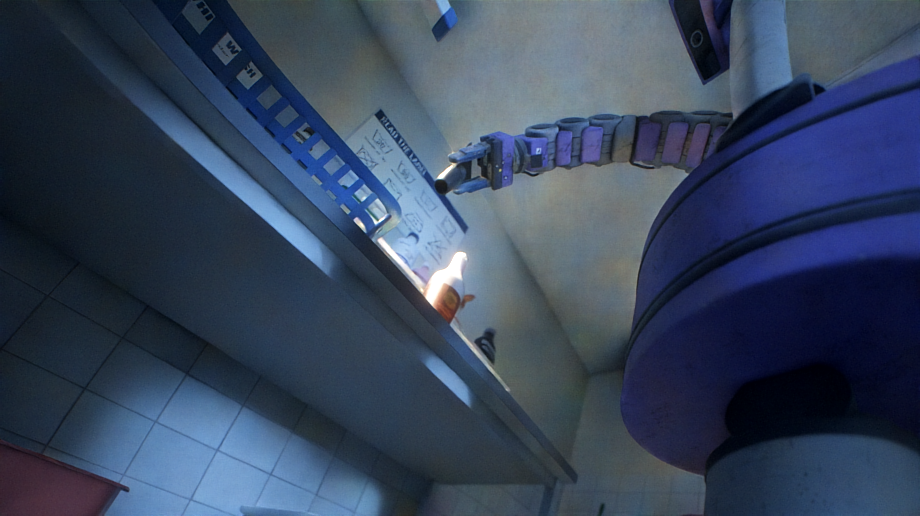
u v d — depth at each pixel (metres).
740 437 0.270
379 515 1.280
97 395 0.667
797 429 0.232
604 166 1.367
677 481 2.017
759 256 0.211
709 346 0.266
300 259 0.461
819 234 0.187
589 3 0.913
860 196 0.180
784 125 0.241
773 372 0.268
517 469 1.091
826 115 0.220
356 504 1.204
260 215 0.400
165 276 0.601
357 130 1.071
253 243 0.493
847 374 0.243
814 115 0.228
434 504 1.492
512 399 0.790
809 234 0.192
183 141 0.322
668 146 0.595
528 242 1.834
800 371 0.254
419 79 1.193
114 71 0.276
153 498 0.766
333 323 0.646
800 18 0.856
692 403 0.335
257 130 0.345
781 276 0.196
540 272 2.001
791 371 0.259
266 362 0.845
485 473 1.194
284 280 0.560
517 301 1.917
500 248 1.772
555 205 1.599
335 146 0.534
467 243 1.570
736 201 0.245
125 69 0.281
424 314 0.575
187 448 0.815
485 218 1.663
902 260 0.161
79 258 0.585
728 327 0.244
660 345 0.281
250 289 0.598
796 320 0.219
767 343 0.245
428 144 1.334
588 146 0.625
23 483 0.346
